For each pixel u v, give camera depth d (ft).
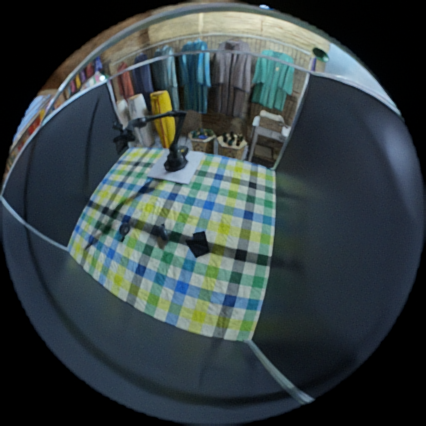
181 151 3.389
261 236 2.523
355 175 0.645
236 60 3.059
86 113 1.600
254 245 2.436
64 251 1.844
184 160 3.413
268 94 4.231
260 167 3.465
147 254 2.286
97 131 2.297
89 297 1.098
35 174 0.771
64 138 1.324
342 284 0.574
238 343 1.466
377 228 0.375
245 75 3.582
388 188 0.272
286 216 2.122
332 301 0.592
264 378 0.475
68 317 0.396
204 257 2.316
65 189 1.880
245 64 3.063
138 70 3.666
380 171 0.338
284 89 3.554
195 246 2.363
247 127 6.893
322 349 0.345
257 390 0.292
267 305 1.691
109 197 2.895
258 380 0.457
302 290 1.067
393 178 0.208
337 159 0.900
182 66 3.708
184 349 1.024
